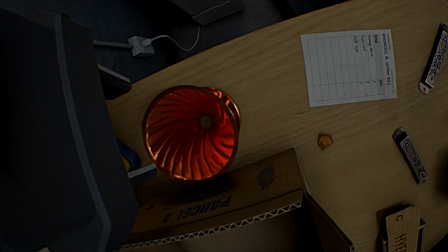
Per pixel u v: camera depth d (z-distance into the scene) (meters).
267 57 0.313
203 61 0.331
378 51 0.277
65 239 0.080
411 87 0.275
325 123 0.316
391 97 0.286
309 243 0.356
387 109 0.291
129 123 0.377
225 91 0.335
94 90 0.094
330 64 0.296
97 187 0.077
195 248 0.404
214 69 0.331
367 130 0.304
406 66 0.271
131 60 0.815
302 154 0.332
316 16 0.286
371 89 0.291
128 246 0.162
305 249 0.359
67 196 0.065
